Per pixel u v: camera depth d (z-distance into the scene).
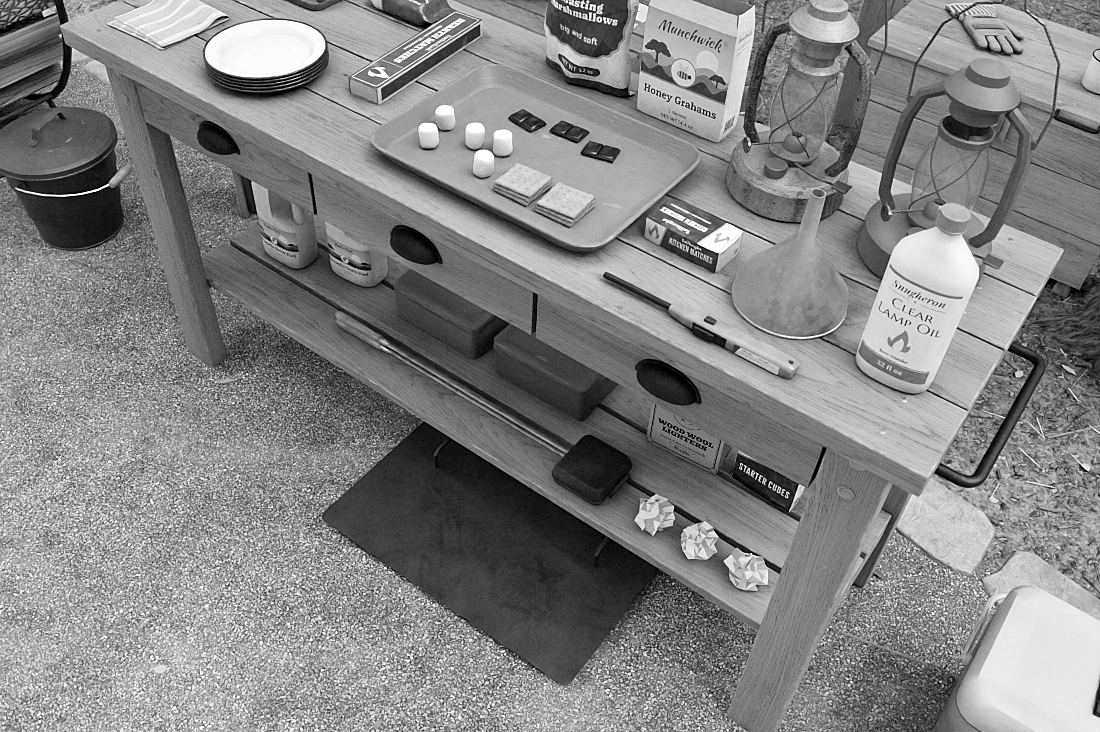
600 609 1.886
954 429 1.163
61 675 1.770
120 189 2.766
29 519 1.997
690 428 1.801
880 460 1.141
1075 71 2.433
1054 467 2.200
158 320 2.410
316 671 1.798
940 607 1.941
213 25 1.757
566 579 1.929
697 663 1.840
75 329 2.378
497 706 1.767
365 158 1.494
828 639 1.884
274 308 2.105
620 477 1.791
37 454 2.112
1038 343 2.479
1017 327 1.292
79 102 3.066
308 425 2.200
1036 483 2.161
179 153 2.895
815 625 1.458
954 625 1.914
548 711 1.764
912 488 1.135
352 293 2.147
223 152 1.686
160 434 2.165
